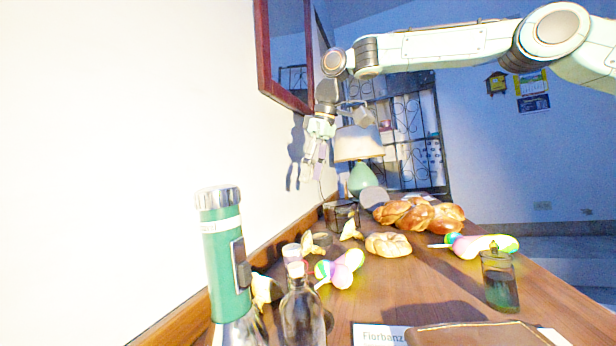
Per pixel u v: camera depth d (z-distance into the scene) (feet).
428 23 6.422
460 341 0.589
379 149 3.050
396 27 6.714
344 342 0.725
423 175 6.571
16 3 0.558
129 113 0.784
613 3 4.934
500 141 5.922
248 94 1.579
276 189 1.801
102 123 0.702
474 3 6.036
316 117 1.226
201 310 0.859
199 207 0.659
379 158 6.850
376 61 1.073
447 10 6.254
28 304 0.513
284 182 1.969
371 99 6.707
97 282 0.637
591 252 4.583
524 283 0.903
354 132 3.036
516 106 5.788
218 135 1.217
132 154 0.775
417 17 6.514
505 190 5.913
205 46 1.212
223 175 1.212
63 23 0.642
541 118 5.624
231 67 1.422
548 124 5.581
